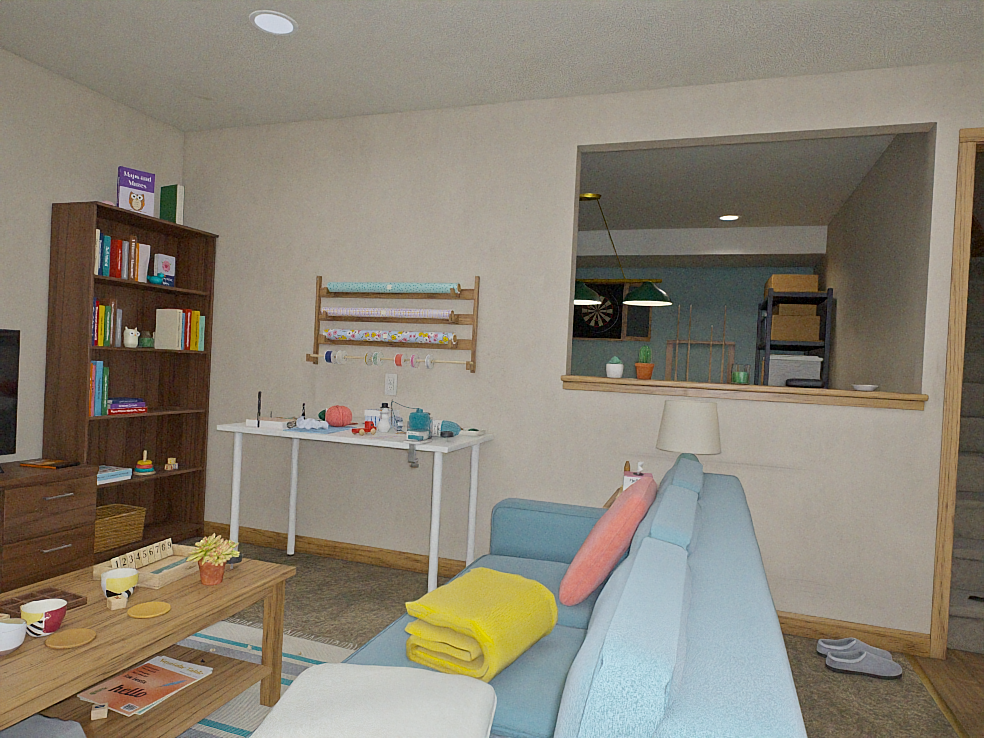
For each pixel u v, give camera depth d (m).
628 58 2.743
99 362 3.186
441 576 3.357
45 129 3.140
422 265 3.417
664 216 5.504
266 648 2.033
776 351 6.353
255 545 3.738
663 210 5.301
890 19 2.353
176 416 3.911
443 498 3.374
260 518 3.751
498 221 3.279
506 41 2.649
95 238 3.096
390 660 1.445
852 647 2.578
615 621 0.724
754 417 2.882
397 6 2.426
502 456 3.268
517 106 3.248
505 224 3.267
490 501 3.289
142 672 1.931
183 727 1.686
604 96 3.105
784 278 5.524
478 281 3.291
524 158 3.235
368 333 3.420
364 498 3.527
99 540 3.232
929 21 2.354
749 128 2.892
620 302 6.832
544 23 2.496
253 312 3.771
